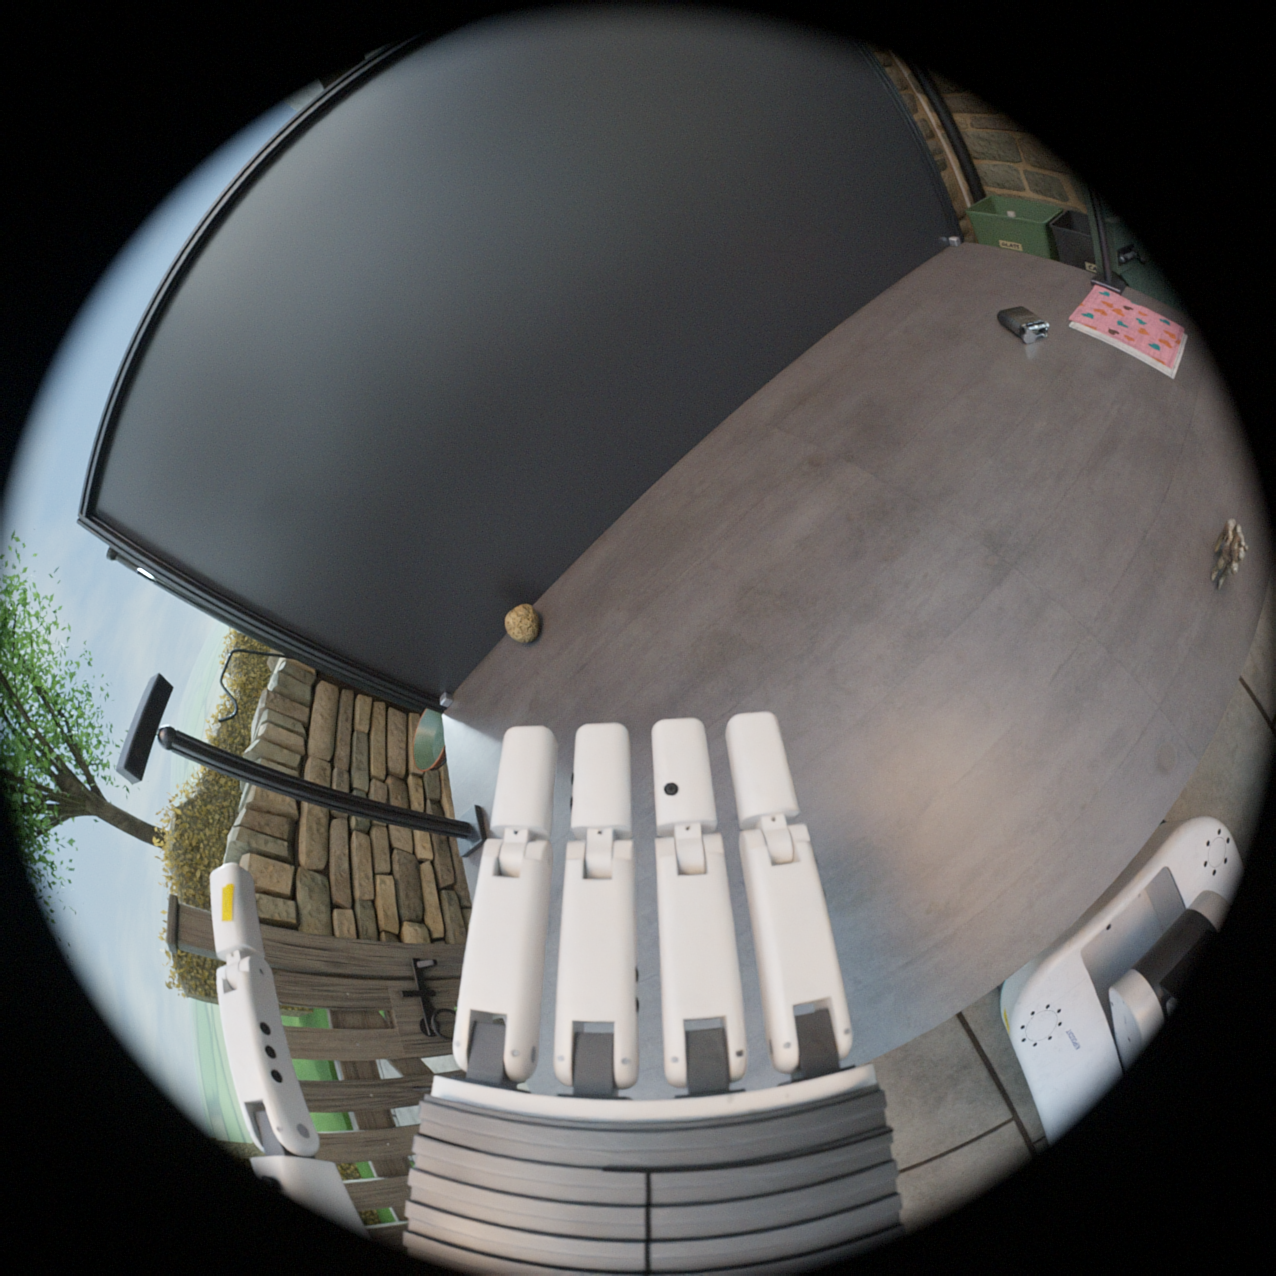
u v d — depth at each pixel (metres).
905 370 0.426
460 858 1.168
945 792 0.258
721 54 0.164
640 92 0.217
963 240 0.421
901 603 0.339
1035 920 0.170
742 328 0.509
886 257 0.459
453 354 0.413
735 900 0.322
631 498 0.644
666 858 0.084
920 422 0.388
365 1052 0.473
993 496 0.308
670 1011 0.059
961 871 0.225
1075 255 0.393
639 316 0.459
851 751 0.320
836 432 0.461
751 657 0.417
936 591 0.321
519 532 0.611
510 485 0.558
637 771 0.443
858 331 0.508
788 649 0.395
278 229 0.203
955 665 0.289
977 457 0.329
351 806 0.422
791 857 0.085
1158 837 0.280
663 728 0.108
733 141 0.291
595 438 0.559
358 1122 0.332
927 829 0.255
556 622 0.642
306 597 0.524
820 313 0.519
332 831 0.888
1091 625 0.215
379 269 0.303
